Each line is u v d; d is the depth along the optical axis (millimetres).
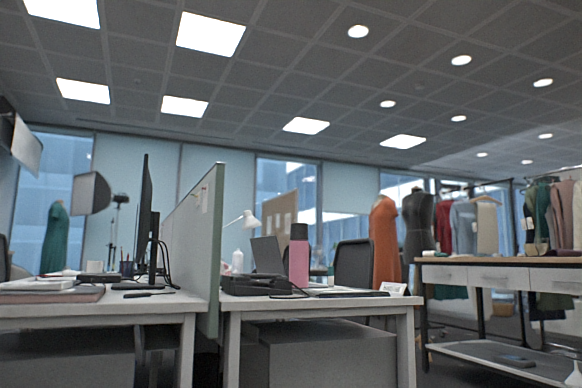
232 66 4026
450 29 3316
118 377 1008
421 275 3108
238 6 3064
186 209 1674
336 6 3045
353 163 7762
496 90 4461
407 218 3653
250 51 3729
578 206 2790
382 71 4076
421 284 3099
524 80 4210
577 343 4238
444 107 4985
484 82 4275
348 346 1271
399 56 3771
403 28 3315
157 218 1515
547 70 3983
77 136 5970
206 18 3227
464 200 3937
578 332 4268
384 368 1308
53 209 4790
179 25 3325
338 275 2277
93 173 5213
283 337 1286
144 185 1252
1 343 1112
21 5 3085
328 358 1238
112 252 5909
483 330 3258
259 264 1798
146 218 1292
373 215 4095
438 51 3666
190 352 1023
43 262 4721
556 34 3358
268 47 3654
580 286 2009
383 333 1389
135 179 6201
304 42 3560
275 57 3833
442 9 3055
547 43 3497
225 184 6752
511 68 3957
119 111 5313
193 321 1038
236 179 6842
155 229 1505
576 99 4667
